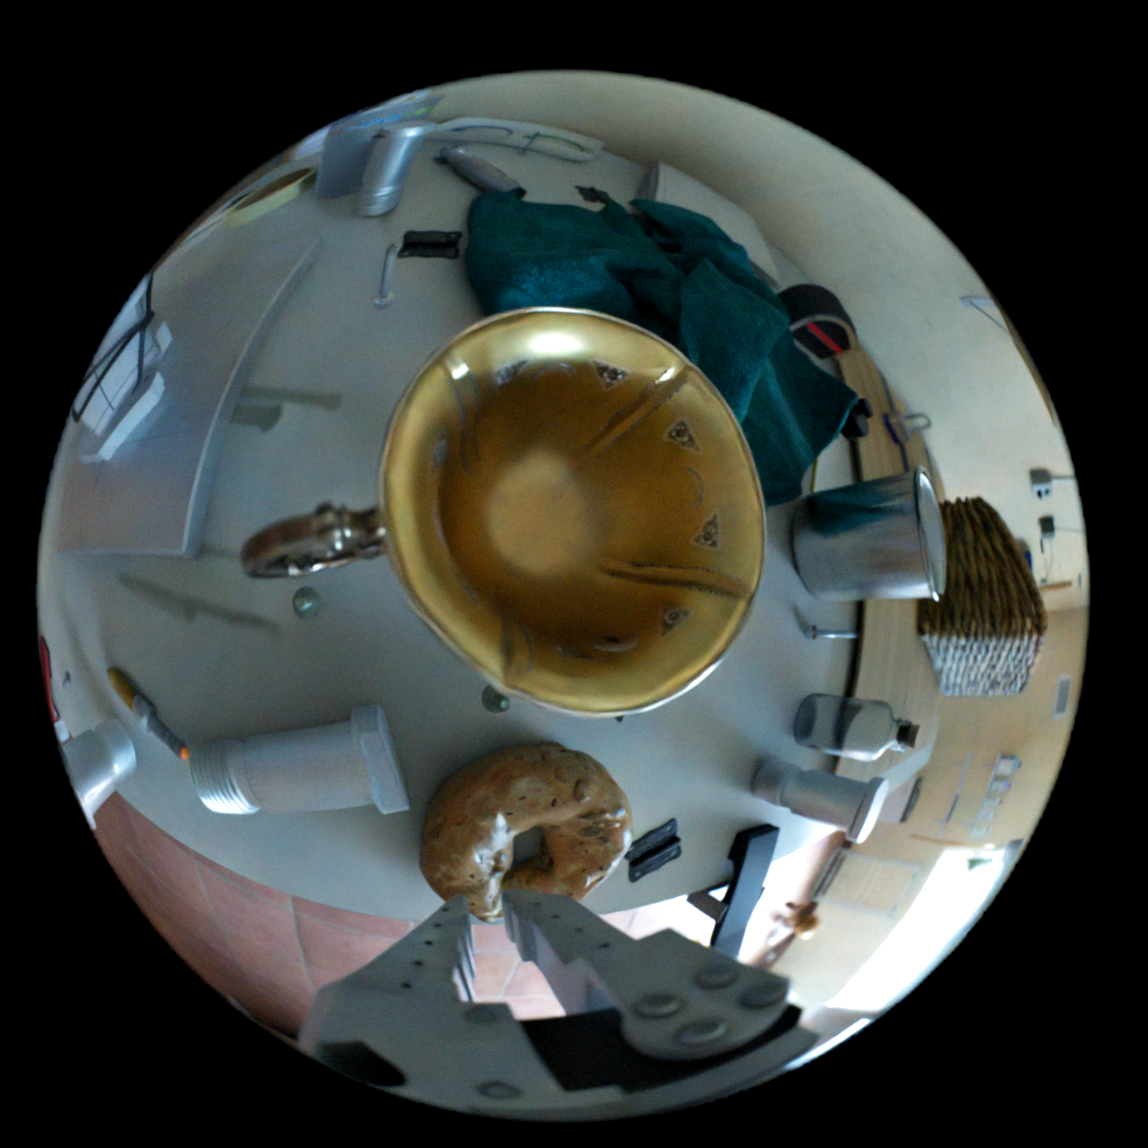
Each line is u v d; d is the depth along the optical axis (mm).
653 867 186
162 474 82
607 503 132
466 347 70
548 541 130
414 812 141
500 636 78
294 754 100
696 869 201
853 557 186
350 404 135
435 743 147
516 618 106
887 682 294
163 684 94
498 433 110
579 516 134
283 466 124
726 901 192
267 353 115
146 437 73
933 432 542
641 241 178
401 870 136
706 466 106
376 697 139
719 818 207
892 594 176
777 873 1586
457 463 101
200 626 107
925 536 134
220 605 112
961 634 276
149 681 90
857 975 829
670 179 198
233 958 402
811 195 169
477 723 154
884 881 1394
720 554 103
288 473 125
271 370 117
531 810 131
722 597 98
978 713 1293
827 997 862
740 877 194
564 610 120
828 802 157
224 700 111
